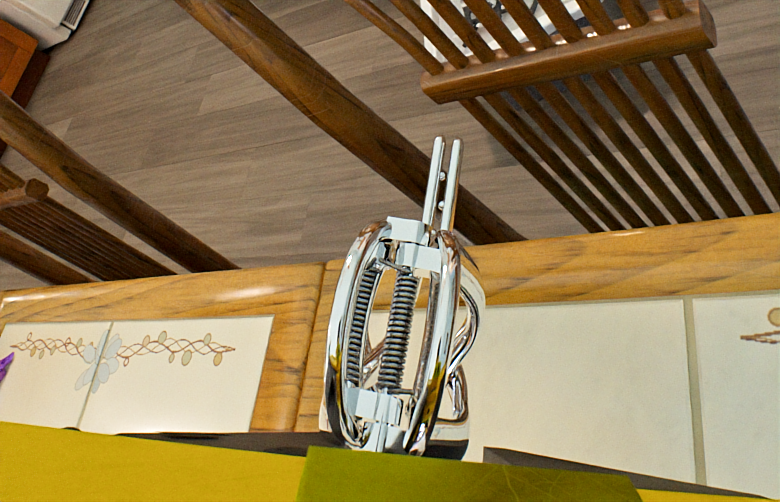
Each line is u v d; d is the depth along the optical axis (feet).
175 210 6.702
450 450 0.368
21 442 0.267
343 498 0.184
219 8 1.798
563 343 1.179
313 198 5.566
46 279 3.863
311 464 0.200
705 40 1.397
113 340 1.980
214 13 1.798
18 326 2.357
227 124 6.920
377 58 5.987
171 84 8.115
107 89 9.181
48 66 11.092
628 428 1.048
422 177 2.137
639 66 1.554
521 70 1.614
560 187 2.041
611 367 1.110
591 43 1.508
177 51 8.466
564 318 1.201
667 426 1.016
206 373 1.677
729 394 0.988
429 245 0.399
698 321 1.065
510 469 0.204
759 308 1.022
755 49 3.901
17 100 10.698
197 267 3.112
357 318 0.355
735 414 0.971
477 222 2.266
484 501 0.187
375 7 1.677
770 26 3.915
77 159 2.764
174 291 1.922
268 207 5.856
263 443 0.352
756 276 1.047
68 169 2.725
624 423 1.055
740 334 1.020
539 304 1.250
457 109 5.097
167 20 9.125
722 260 1.089
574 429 1.095
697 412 1.007
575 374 1.140
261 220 5.825
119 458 0.262
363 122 2.021
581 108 4.430
